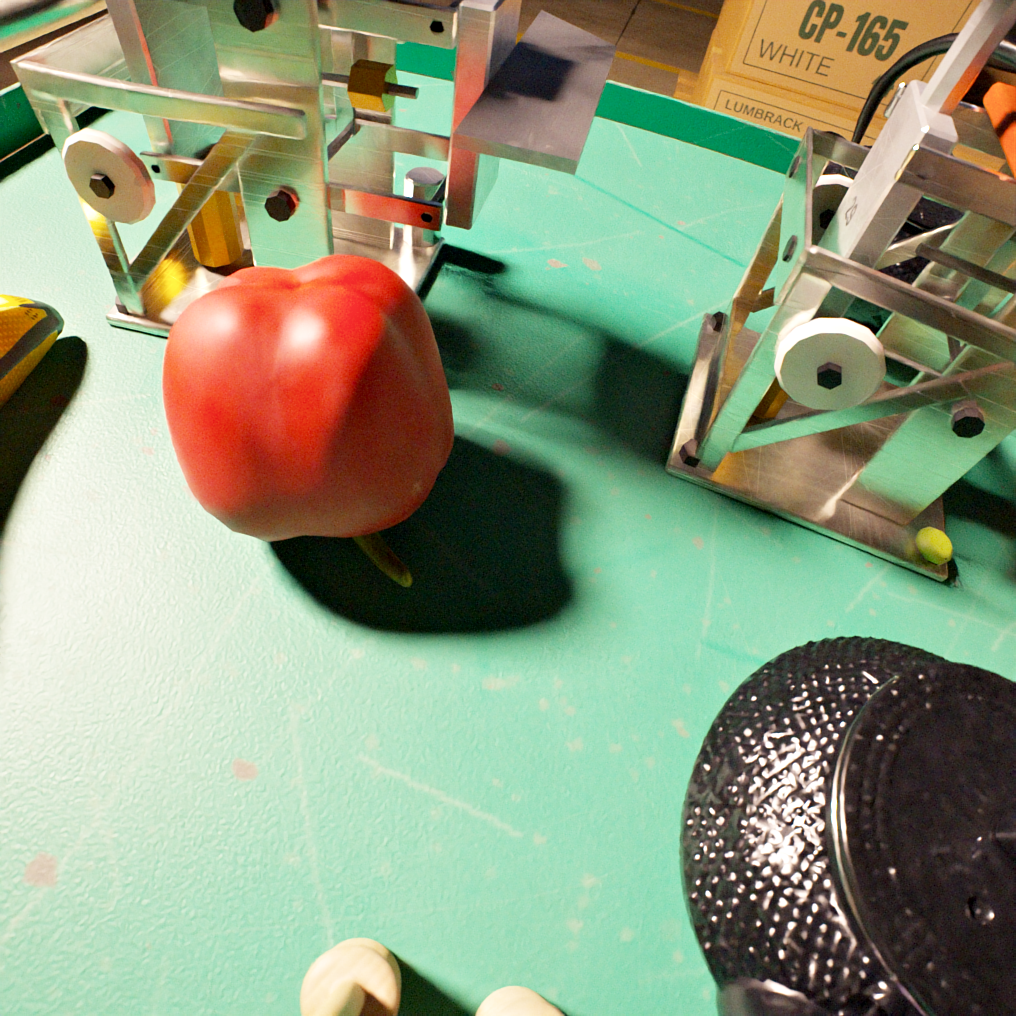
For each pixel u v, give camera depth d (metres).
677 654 0.196
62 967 0.131
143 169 0.179
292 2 0.145
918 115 0.147
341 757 0.167
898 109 0.165
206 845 0.150
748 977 0.116
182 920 0.140
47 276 0.255
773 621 0.207
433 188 0.258
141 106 0.164
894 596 0.218
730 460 0.236
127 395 0.224
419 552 0.205
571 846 0.162
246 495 0.156
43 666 0.168
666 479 0.233
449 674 0.184
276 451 0.151
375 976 0.119
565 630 0.196
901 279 0.264
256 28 0.149
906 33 1.266
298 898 0.147
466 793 0.167
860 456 0.248
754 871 0.121
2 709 0.159
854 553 0.227
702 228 0.335
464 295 0.276
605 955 0.148
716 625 0.203
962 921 0.102
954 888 0.105
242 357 0.143
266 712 0.171
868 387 0.171
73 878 0.141
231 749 0.164
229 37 0.155
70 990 0.129
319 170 0.185
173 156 0.200
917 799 0.114
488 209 0.317
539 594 0.202
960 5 1.212
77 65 0.180
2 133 0.298
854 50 1.313
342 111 0.219
